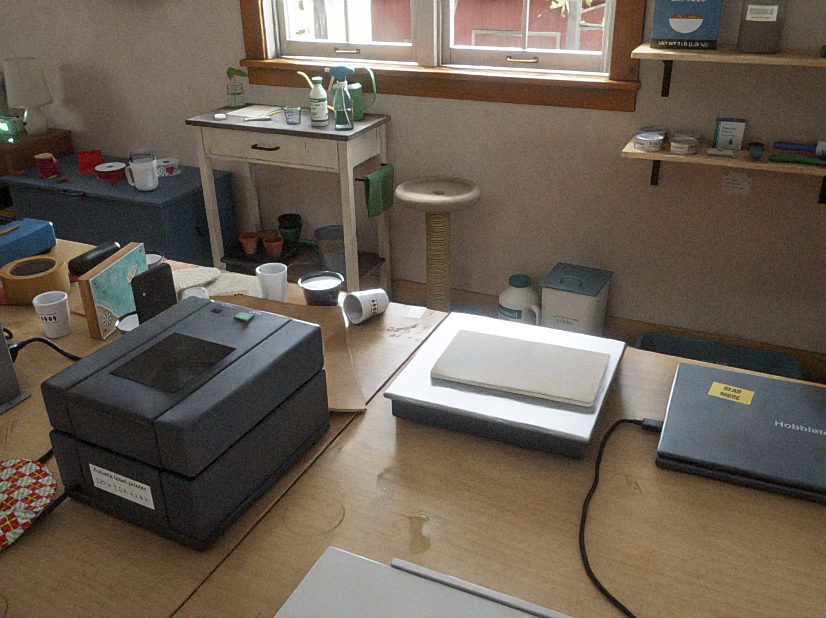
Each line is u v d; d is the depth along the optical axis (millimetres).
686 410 960
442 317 1247
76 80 3637
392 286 3319
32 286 1305
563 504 846
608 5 2580
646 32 2494
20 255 1472
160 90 3446
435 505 849
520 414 925
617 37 2521
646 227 2757
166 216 3103
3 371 1037
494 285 3123
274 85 3161
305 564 776
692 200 2650
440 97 2873
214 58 3252
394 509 845
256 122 2923
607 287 2801
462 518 830
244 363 833
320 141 2795
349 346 1170
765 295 2676
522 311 2899
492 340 1075
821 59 2130
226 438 784
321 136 2762
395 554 786
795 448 887
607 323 2957
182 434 728
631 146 2500
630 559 772
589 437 883
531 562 771
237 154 2981
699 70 2473
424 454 931
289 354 859
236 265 3575
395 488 876
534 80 2663
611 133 2674
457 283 3195
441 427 979
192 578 763
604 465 904
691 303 2802
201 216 3294
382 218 3140
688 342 2724
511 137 2835
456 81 2820
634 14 2471
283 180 3360
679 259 2754
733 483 870
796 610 711
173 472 765
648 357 1120
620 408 1007
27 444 968
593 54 2664
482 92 2795
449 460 919
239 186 3478
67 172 3452
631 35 2500
